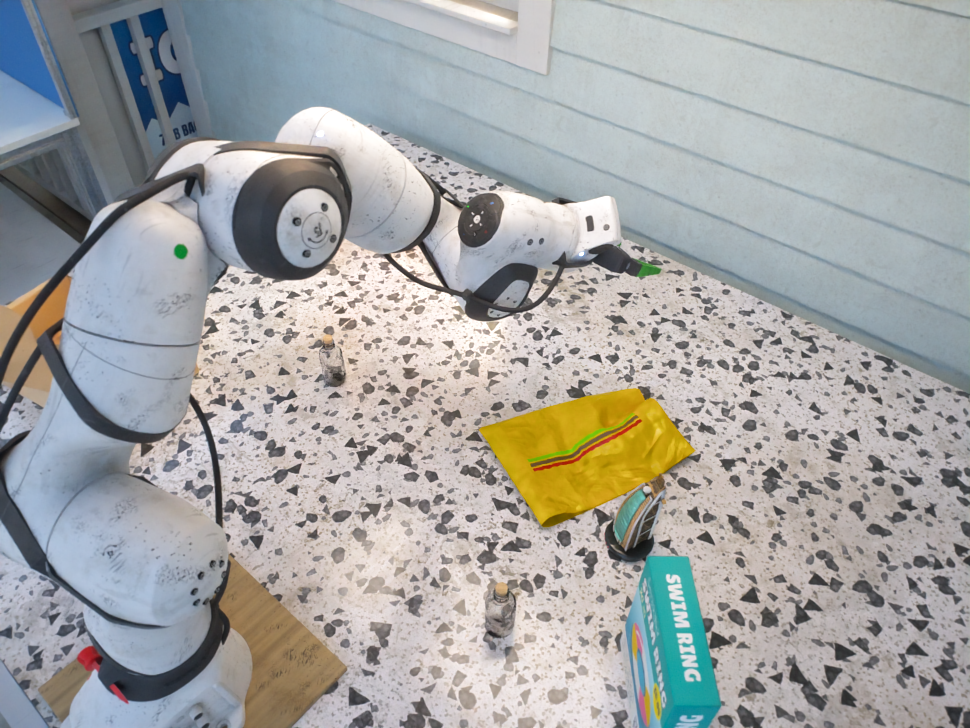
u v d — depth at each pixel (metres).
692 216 1.573
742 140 1.404
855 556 1.049
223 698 0.859
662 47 1.409
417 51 1.843
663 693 0.739
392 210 0.763
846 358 1.332
